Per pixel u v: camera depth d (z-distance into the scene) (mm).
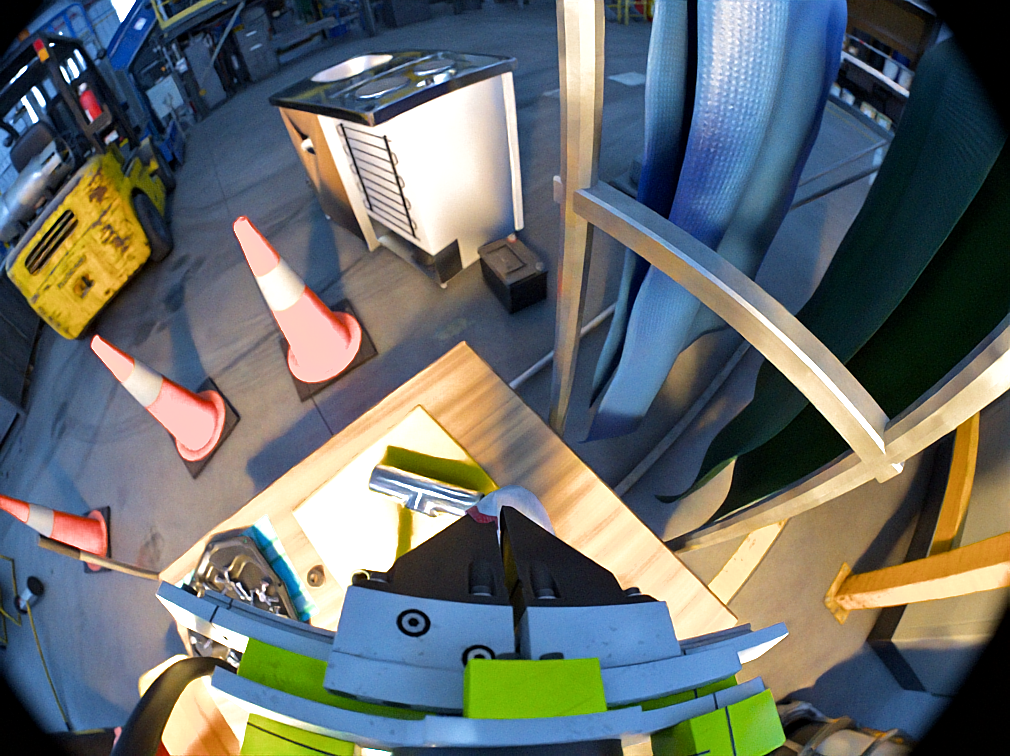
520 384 1381
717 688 69
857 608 665
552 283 1599
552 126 2357
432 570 102
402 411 678
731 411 1229
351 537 568
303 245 1944
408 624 79
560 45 203
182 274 2057
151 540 1152
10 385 1549
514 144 1365
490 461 617
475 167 1312
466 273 1676
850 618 714
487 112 1169
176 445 1365
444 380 700
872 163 2276
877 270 348
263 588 511
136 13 2721
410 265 1741
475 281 1646
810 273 1515
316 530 577
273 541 570
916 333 273
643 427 1249
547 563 114
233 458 1337
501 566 110
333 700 61
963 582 251
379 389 1430
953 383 96
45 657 640
